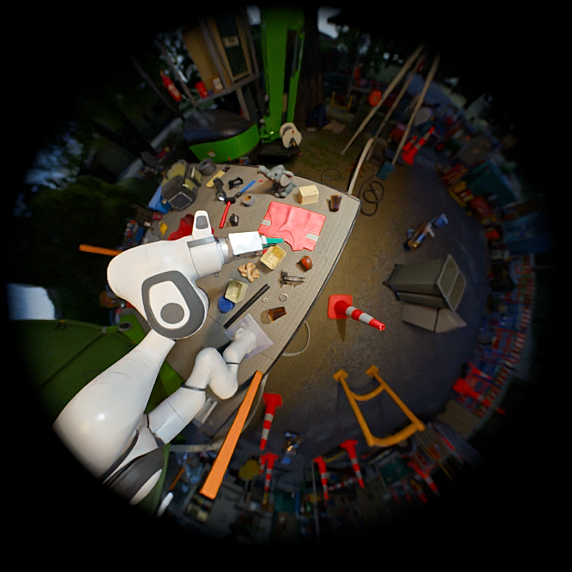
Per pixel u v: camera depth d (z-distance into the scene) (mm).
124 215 1672
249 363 657
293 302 650
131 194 1686
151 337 131
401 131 1089
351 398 934
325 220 656
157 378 590
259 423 1508
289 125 945
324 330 1530
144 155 651
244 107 685
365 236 1533
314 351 1523
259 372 641
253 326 660
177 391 183
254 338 639
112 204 1238
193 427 688
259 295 641
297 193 691
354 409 780
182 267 130
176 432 101
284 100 710
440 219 876
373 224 1523
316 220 650
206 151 967
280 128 1042
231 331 676
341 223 643
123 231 1715
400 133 1142
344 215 643
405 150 1436
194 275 152
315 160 1723
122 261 73
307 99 1294
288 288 659
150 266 96
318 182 669
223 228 741
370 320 761
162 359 132
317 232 654
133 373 75
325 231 652
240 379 657
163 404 132
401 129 1059
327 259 642
